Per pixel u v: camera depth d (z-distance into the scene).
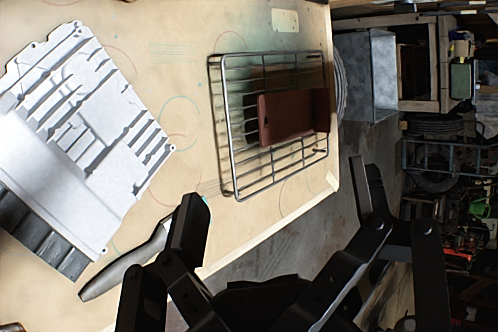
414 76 2.572
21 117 0.301
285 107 0.619
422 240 0.127
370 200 0.150
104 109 0.386
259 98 0.562
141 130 0.424
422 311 0.109
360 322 3.760
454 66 2.011
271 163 0.621
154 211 0.480
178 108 0.496
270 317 0.131
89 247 0.365
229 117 0.523
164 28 0.461
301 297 0.126
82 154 0.381
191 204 0.194
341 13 2.216
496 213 6.345
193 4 0.494
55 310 0.375
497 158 4.479
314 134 0.788
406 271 5.138
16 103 0.304
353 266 0.127
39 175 0.318
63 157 0.345
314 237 2.649
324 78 0.731
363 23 2.264
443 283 0.112
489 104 4.479
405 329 0.108
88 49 0.362
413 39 3.163
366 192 0.154
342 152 2.873
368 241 0.136
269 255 2.219
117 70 0.378
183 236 0.178
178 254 0.177
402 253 0.138
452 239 5.019
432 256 0.121
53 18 0.345
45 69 0.338
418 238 0.128
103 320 0.427
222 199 0.582
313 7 0.743
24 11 0.319
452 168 4.116
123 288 0.167
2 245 0.326
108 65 0.397
